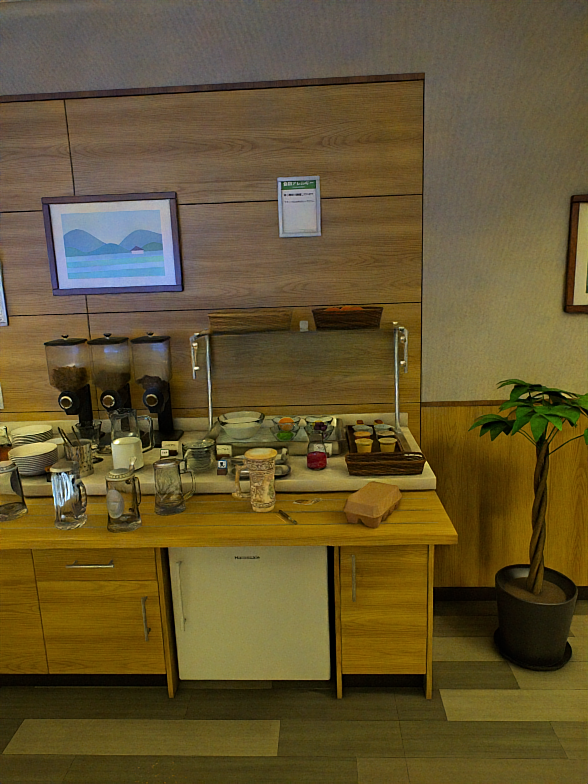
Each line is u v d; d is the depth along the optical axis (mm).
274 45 2203
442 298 2371
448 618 2521
